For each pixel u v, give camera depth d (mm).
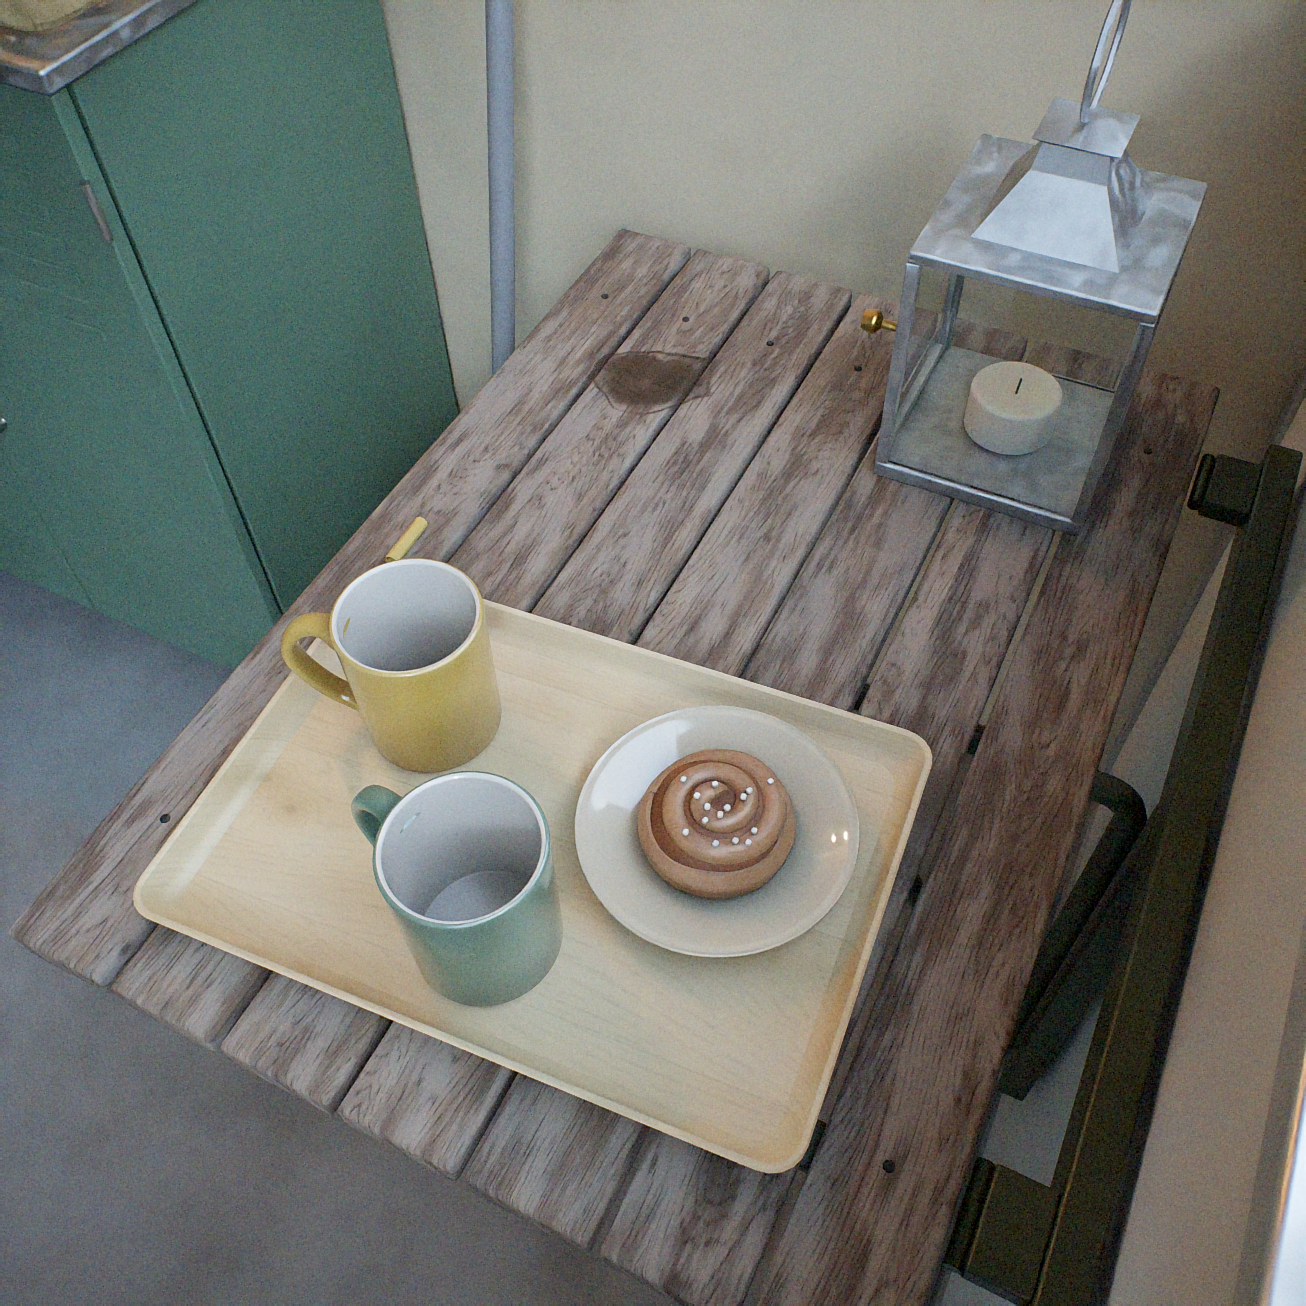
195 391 1116
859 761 682
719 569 778
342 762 689
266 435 1228
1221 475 825
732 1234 537
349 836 660
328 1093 579
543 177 1243
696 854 607
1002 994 602
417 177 1320
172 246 1029
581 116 1169
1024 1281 527
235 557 1277
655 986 604
